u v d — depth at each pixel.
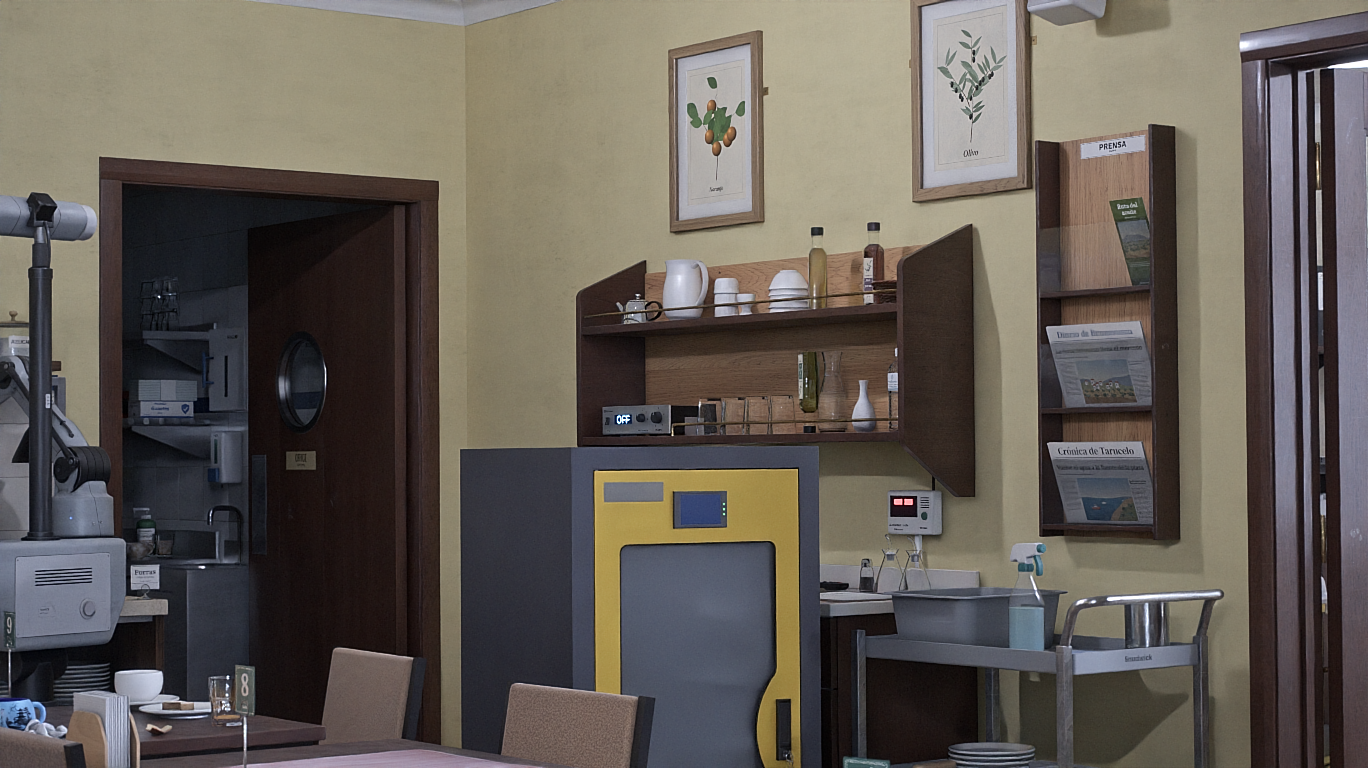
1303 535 5.437
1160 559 5.655
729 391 6.865
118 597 5.941
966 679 6.074
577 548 5.214
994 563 6.075
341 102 7.711
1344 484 5.466
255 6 7.539
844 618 5.840
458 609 7.923
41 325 5.843
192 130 7.401
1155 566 5.666
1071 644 5.735
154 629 6.558
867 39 6.462
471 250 7.950
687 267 6.807
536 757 4.280
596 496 5.238
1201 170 5.571
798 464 5.469
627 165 7.289
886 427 6.356
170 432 9.255
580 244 7.473
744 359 6.814
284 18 7.598
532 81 7.685
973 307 6.142
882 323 6.372
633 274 7.156
